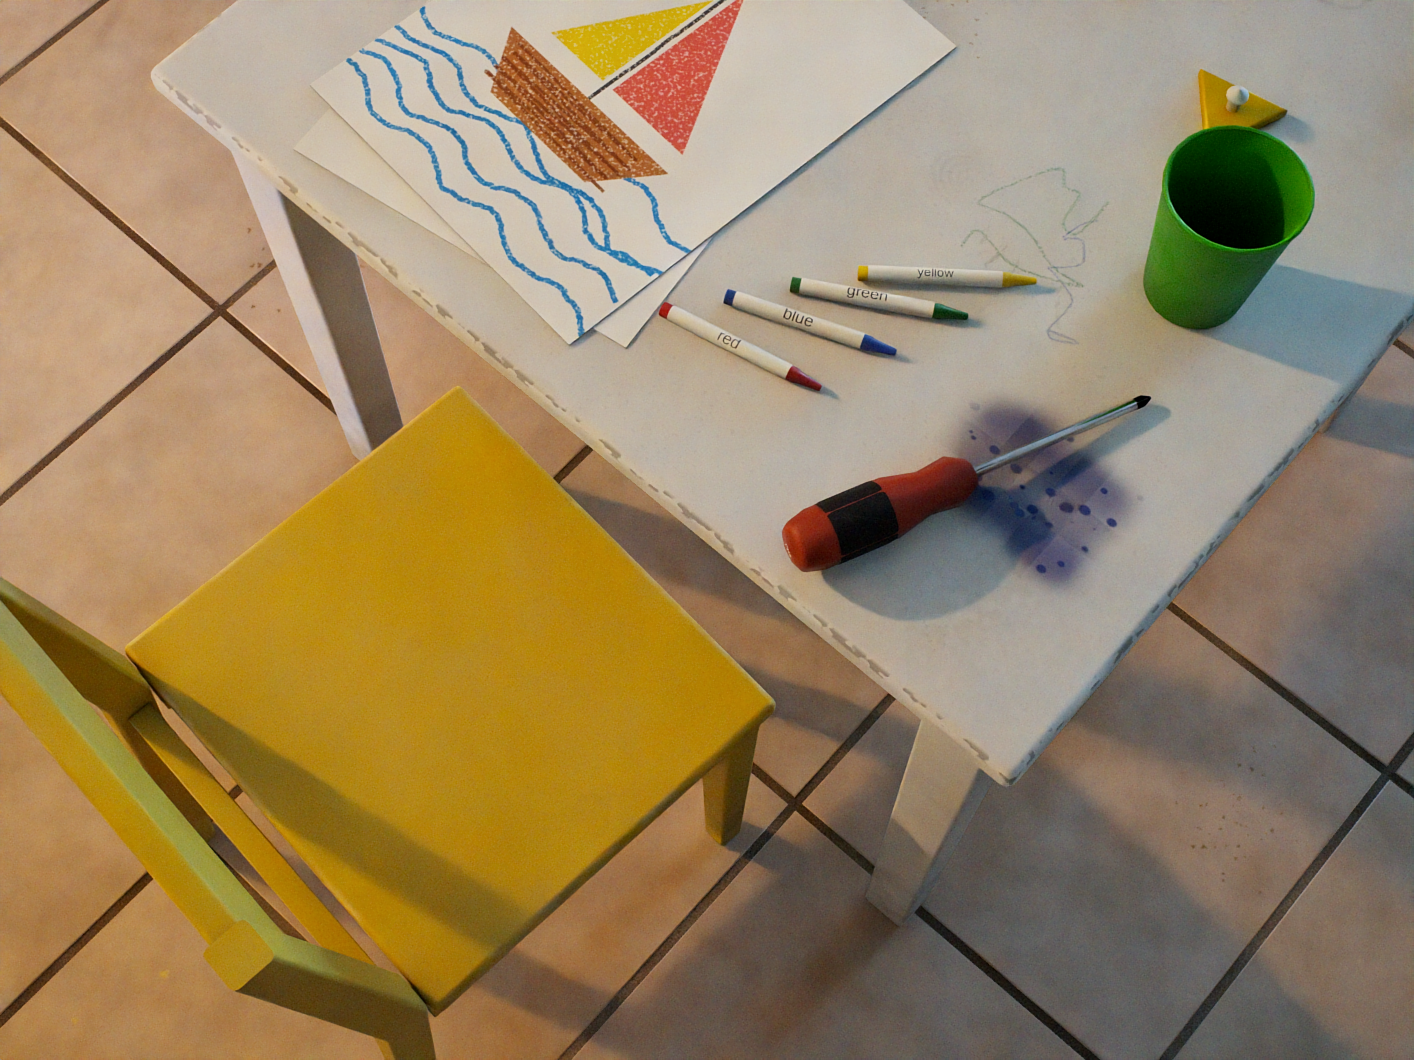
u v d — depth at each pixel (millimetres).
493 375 1502
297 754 1085
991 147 1015
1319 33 1047
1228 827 1358
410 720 1093
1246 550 1445
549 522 1144
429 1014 1302
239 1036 1295
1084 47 1042
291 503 1456
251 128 1017
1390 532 1452
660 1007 1304
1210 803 1365
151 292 1531
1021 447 929
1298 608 1426
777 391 955
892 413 951
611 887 1338
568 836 1067
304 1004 856
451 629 1116
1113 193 1004
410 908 1050
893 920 1321
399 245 988
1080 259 987
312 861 1061
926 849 1132
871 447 943
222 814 1087
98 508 1454
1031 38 1044
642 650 1112
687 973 1314
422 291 978
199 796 1091
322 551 1136
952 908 1333
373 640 1113
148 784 867
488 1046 1293
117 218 1561
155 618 1417
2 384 1496
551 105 1022
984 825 1357
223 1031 1296
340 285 1221
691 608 1423
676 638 1115
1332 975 1316
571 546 1138
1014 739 882
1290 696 1400
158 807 842
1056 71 1036
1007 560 919
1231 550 1445
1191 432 947
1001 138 1018
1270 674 1405
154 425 1482
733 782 1197
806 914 1331
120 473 1466
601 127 1017
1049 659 898
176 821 853
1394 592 1432
